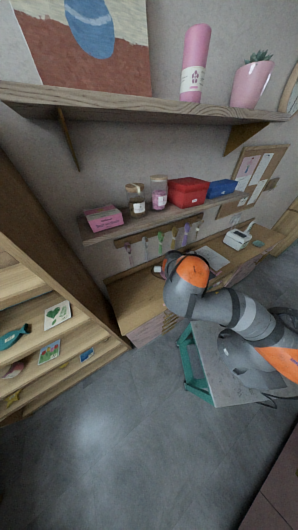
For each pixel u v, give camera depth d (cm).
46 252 33.7
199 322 77.6
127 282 93.8
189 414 103.1
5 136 33.6
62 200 48.6
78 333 78.1
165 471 85.5
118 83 32.6
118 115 32.8
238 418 101.1
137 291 88.0
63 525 74.0
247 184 101.1
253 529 64.6
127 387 115.2
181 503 77.9
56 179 44.0
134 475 84.7
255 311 35.5
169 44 37.5
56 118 34.5
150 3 31.9
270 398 53.9
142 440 94.6
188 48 32.0
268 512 66.1
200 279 36.1
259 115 45.0
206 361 63.8
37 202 42.5
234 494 79.5
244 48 46.8
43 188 43.8
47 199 46.2
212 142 64.2
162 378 119.1
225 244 125.4
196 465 86.9
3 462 89.1
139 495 79.9
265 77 41.5
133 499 79.0
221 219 118.0
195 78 34.7
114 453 90.8
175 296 38.1
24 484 83.2
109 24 27.7
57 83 28.2
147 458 89.2
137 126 45.7
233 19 40.7
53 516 75.9
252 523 66.5
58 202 48.4
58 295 62.6
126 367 125.4
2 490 81.9
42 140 37.1
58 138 38.3
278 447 91.3
